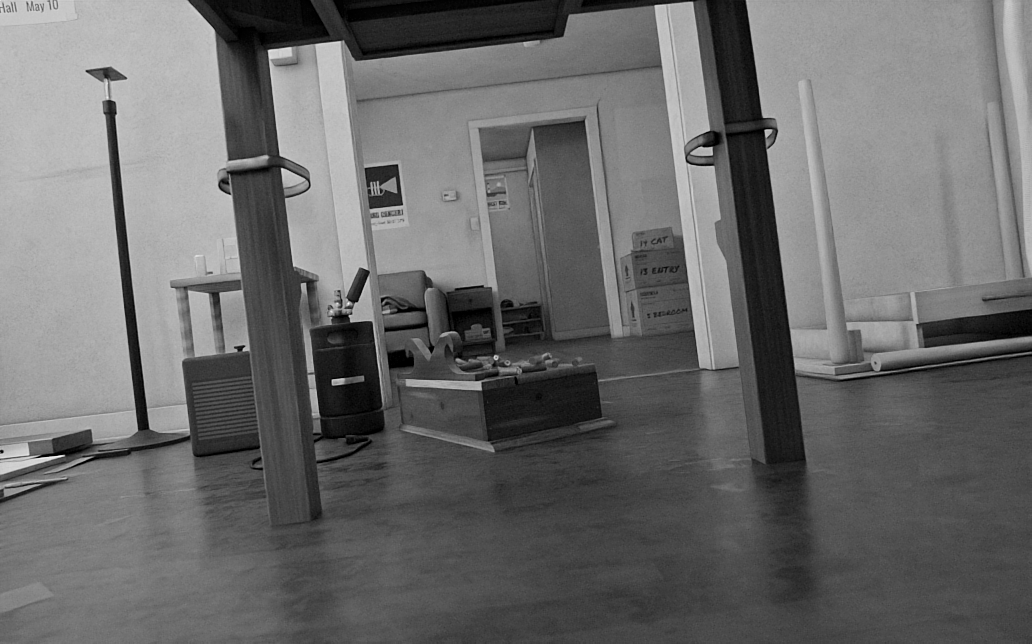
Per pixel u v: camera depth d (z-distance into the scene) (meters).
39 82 2.137
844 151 2.179
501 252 8.846
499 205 8.854
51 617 0.603
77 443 1.952
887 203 2.179
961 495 0.638
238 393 1.580
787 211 2.173
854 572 0.499
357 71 5.461
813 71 2.181
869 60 2.185
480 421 1.212
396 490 0.968
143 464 1.545
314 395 2.122
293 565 0.682
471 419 1.245
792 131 2.177
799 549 0.560
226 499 1.047
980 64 2.191
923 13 2.190
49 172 2.134
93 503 1.131
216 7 0.788
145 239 2.136
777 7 2.182
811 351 1.870
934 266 2.179
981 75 2.190
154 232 2.137
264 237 0.858
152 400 2.129
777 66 2.179
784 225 2.172
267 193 0.858
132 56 2.143
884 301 1.761
